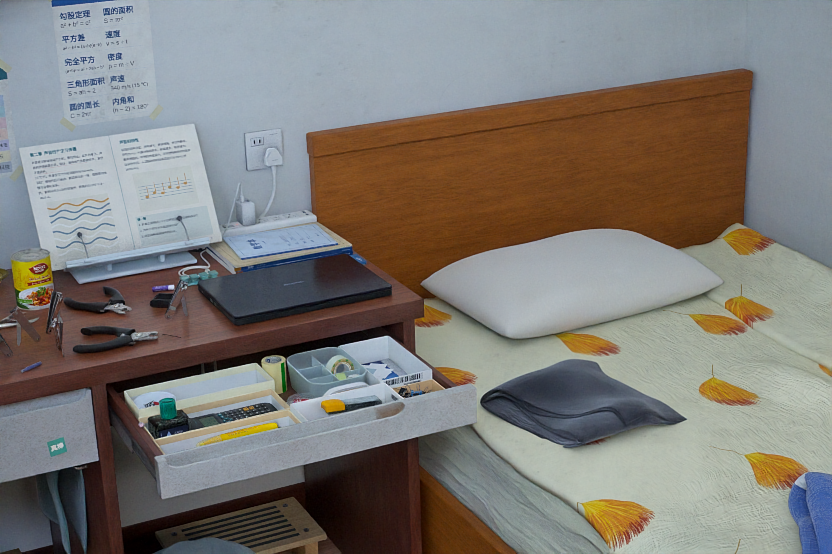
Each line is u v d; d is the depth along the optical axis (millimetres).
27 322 2703
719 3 3737
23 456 2611
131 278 3034
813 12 3558
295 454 2501
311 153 3300
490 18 3459
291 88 3290
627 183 3708
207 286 2920
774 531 2414
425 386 2721
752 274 3489
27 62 3016
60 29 3025
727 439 2726
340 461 3336
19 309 2886
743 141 3832
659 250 3379
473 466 2927
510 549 2801
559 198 3630
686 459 2655
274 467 2490
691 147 3763
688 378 2983
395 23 3355
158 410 2611
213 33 3172
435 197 3473
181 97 3183
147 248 3030
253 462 2469
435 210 3484
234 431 2552
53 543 3328
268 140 3293
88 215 3028
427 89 3441
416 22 3378
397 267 3484
